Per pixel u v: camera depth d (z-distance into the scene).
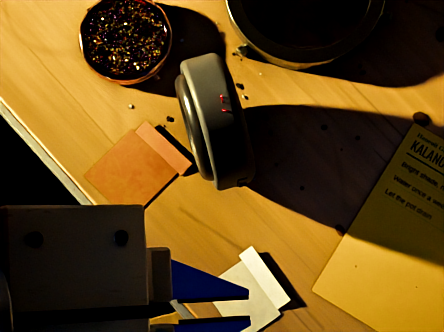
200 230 0.805
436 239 0.802
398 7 0.843
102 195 0.810
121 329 0.465
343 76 0.831
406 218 0.806
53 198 1.727
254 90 0.828
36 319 0.441
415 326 0.788
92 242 0.463
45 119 0.823
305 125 0.822
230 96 0.731
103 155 0.817
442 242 0.802
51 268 0.452
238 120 0.730
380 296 0.793
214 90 0.732
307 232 0.805
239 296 0.516
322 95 0.828
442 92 0.828
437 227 0.804
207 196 0.810
